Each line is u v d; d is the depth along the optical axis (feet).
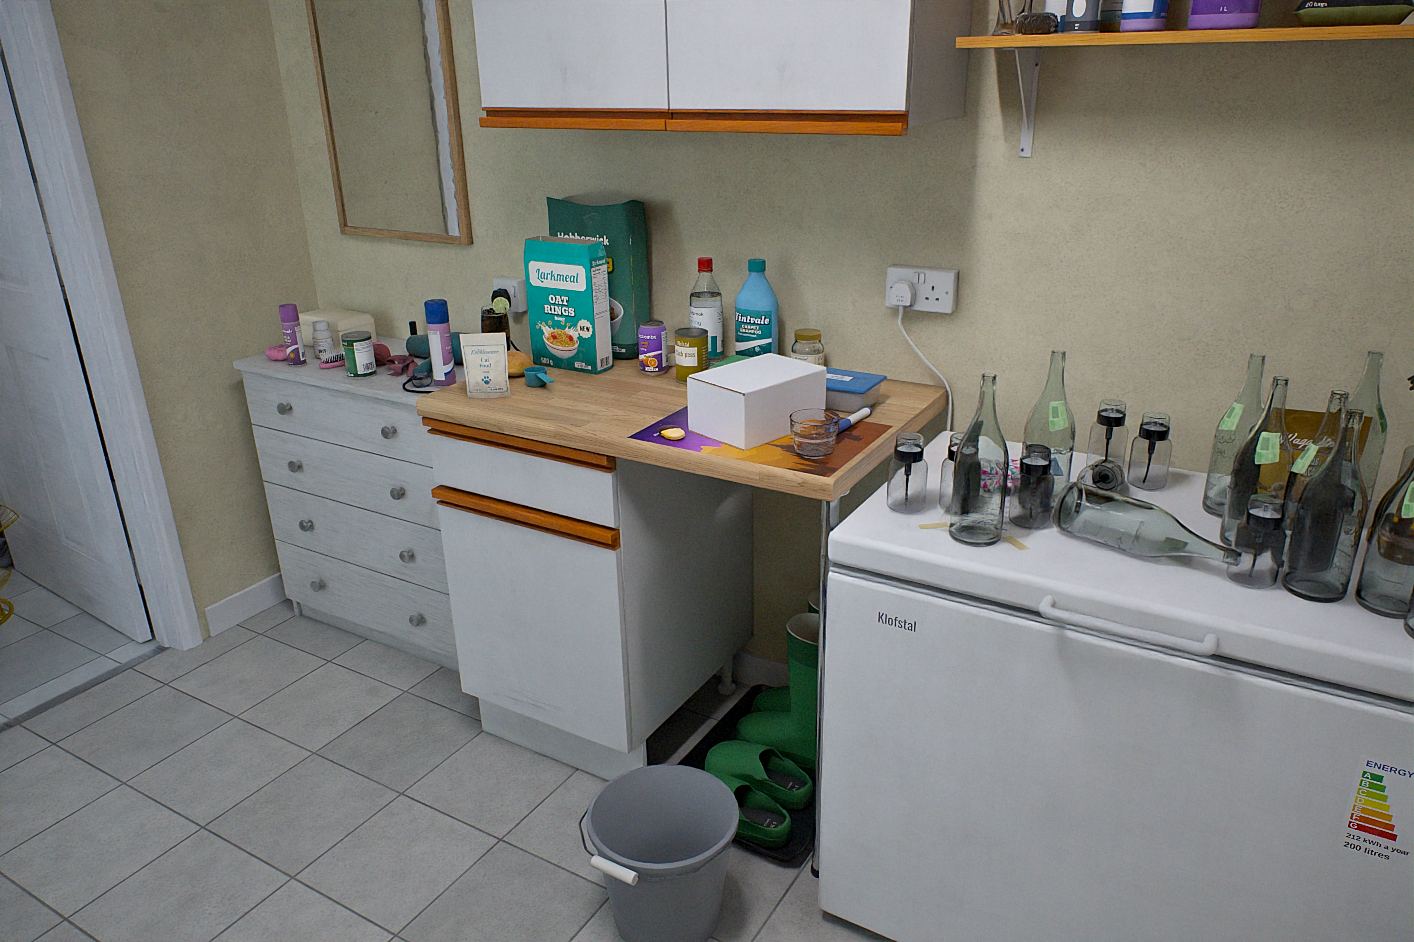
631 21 6.383
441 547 8.733
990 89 6.414
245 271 9.683
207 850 7.317
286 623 10.269
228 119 9.263
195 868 7.155
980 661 5.321
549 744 8.146
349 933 6.594
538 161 8.412
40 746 8.482
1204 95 5.830
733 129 6.224
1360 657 4.344
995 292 6.826
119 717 8.838
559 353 7.786
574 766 8.076
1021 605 5.082
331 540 9.536
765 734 7.943
